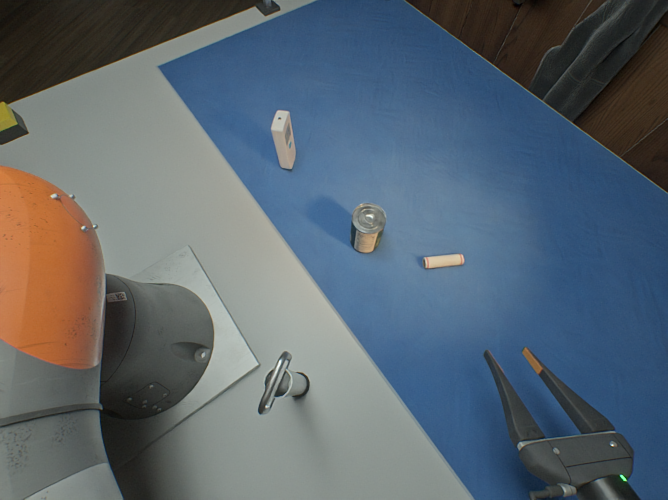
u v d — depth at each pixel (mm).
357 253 692
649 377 594
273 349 609
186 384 543
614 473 330
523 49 1180
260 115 857
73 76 2037
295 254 690
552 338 621
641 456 542
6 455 188
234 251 693
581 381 590
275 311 639
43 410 210
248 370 577
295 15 1041
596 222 730
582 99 1014
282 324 629
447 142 824
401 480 525
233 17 1035
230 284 662
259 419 560
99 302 285
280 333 622
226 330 606
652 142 1008
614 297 657
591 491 319
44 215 257
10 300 217
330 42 986
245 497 514
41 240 246
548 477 338
